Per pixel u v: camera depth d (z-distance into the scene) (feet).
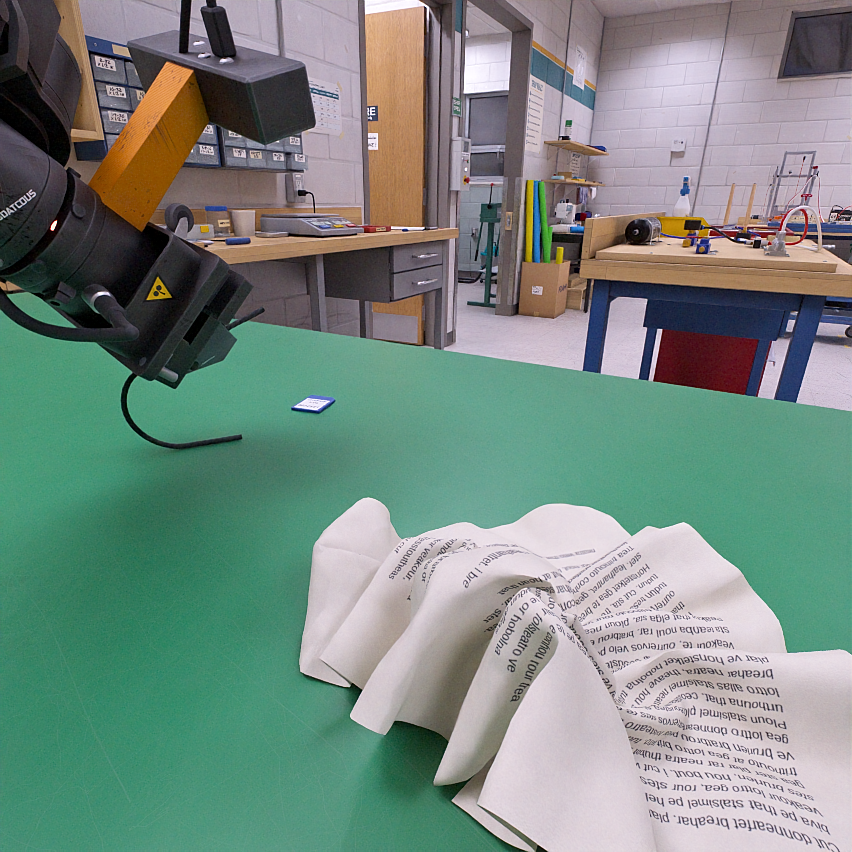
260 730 0.551
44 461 1.110
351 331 10.108
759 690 0.525
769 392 10.566
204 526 0.894
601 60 20.317
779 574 0.790
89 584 0.758
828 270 3.559
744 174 19.382
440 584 0.497
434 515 0.931
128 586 0.754
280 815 0.475
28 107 0.770
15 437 1.220
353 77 8.794
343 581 0.659
